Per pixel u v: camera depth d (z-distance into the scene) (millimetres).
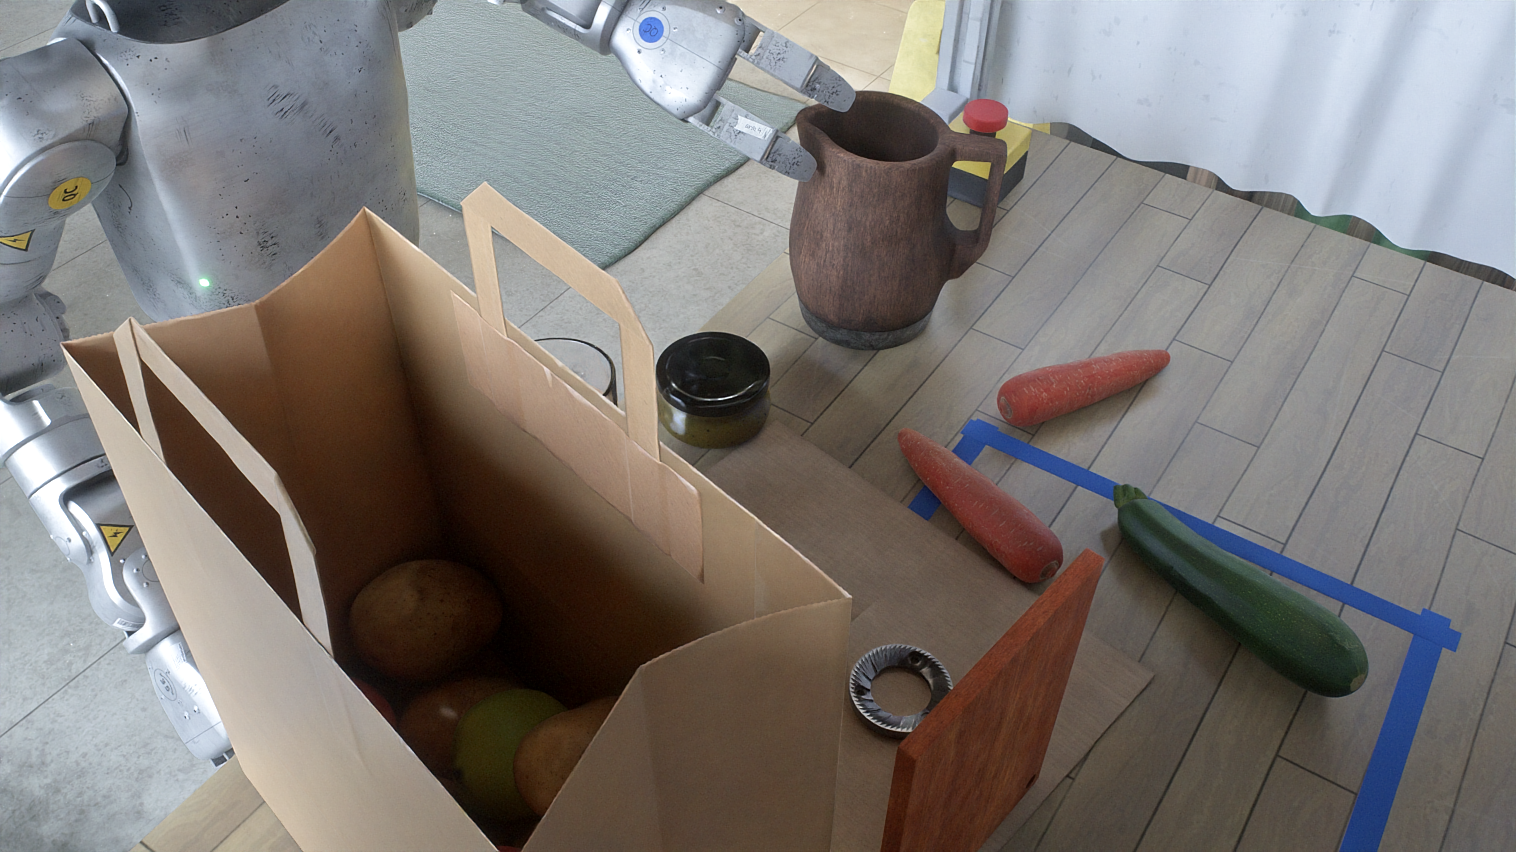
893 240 991
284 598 711
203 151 789
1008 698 632
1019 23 1272
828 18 3166
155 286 884
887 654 838
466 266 2446
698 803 516
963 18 1255
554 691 788
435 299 624
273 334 600
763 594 517
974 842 732
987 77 1306
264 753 673
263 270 861
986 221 1020
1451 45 1077
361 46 859
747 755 512
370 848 563
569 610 698
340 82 847
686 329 2324
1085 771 794
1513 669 852
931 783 599
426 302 635
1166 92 1227
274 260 862
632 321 484
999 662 598
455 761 686
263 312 588
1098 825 768
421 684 826
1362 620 879
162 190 793
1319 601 890
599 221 2542
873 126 1039
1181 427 1010
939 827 652
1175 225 1201
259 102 804
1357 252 1175
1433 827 770
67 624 1845
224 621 572
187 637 684
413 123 2790
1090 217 1208
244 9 796
